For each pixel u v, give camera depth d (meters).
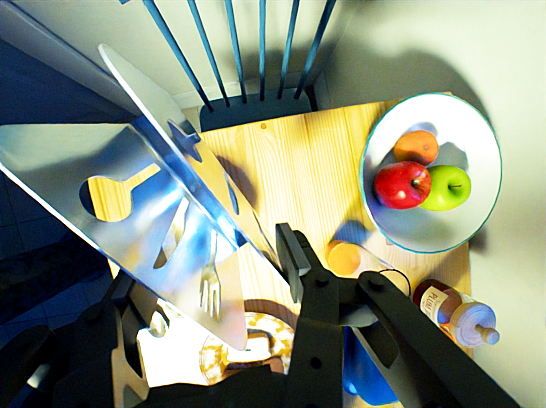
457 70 0.344
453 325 0.269
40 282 0.718
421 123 0.310
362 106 0.328
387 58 0.508
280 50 0.724
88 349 0.051
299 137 0.327
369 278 0.068
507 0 0.253
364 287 0.066
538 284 0.283
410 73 0.449
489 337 0.243
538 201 0.268
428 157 0.286
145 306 0.078
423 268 0.355
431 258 0.355
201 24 0.336
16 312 0.645
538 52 0.236
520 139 0.276
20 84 0.587
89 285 1.068
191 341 0.346
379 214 0.320
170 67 0.692
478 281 0.381
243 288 0.342
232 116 0.598
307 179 0.333
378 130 0.300
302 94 0.602
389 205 0.293
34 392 0.055
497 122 0.301
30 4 0.373
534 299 0.291
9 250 1.032
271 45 0.686
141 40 0.541
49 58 0.495
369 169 0.318
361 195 0.281
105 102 0.815
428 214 0.328
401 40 0.450
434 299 0.311
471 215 0.295
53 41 0.450
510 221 0.309
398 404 0.363
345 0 0.538
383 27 0.494
